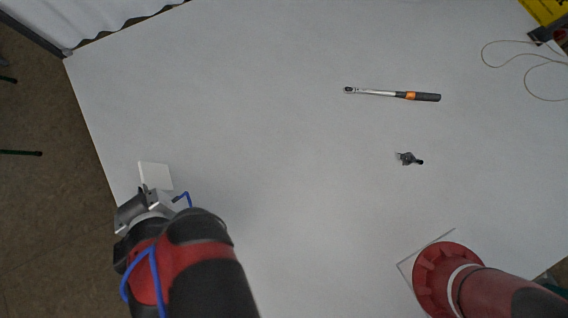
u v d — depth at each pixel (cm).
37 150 150.3
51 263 135.8
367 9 78.8
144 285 31.0
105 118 69.4
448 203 64.9
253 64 73.8
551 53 75.8
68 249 137.5
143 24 76.6
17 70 162.6
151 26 76.5
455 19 78.3
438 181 66.3
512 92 72.6
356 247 62.2
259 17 77.7
